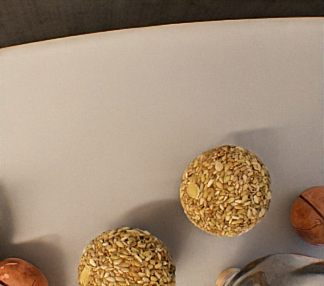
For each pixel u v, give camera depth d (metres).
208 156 0.110
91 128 0.124
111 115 0.127
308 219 0.114
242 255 0.126
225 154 0.106
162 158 0.127
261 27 0.148
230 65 0.140
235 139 0.134
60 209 0.117
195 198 0.104
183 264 0.121
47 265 0.112
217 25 0.144
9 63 0.123
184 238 0.123
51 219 0.116
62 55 0.127
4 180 0.115
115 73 0.130
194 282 0.121
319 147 0.141
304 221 0.115
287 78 0.144
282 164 0.136
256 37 0.145
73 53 0.128
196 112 0.133
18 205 0.114
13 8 0.224
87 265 0.093
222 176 0.100
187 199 0.107
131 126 0.127
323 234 0.111
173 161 0.128
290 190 0.135
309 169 0.138
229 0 0.285
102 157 0.123
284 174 0.136
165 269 0.094
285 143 0.138
